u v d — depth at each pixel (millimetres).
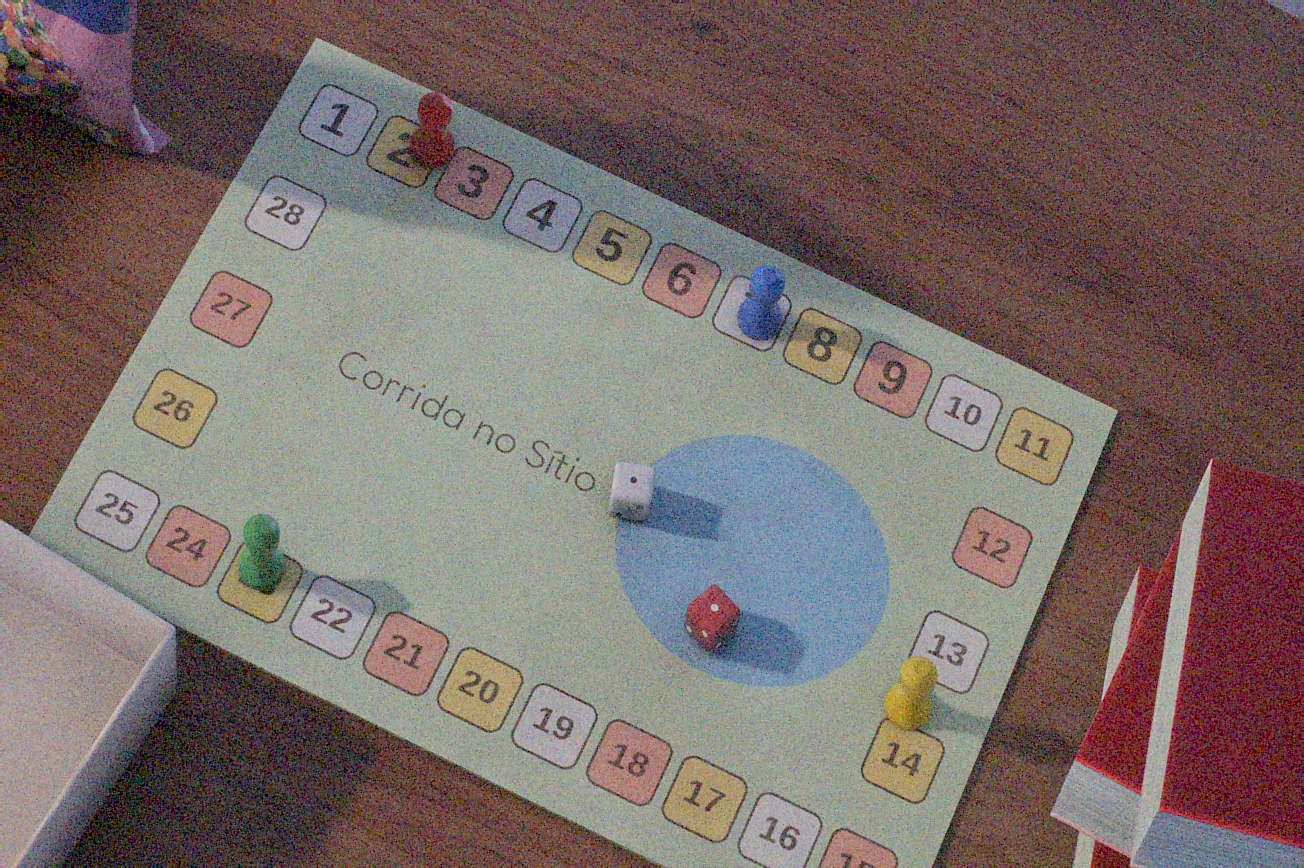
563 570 1345
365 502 1350
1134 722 1239
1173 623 1245
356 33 1454
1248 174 1467
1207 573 1219
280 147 1422
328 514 1346
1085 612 1362
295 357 1377
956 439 1390
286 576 1331
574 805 1299
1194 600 1213
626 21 1471
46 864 1248
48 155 1411
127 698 1254
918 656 1312
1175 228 1450
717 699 1326
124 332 1376
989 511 1376
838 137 1454
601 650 1331
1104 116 1473
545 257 1410
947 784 1319
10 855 1266
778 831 1303
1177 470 1396
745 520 1363
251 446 1356
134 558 1328
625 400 1383
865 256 1428
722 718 1322
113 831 1278
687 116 1451
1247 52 1497
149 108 1427
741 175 1440
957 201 1445
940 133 1461
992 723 1335
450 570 1340
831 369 1399
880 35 1481
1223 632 1208
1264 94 1488
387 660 1319
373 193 1416
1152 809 1190
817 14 1483
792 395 1392
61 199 1402
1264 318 1434
